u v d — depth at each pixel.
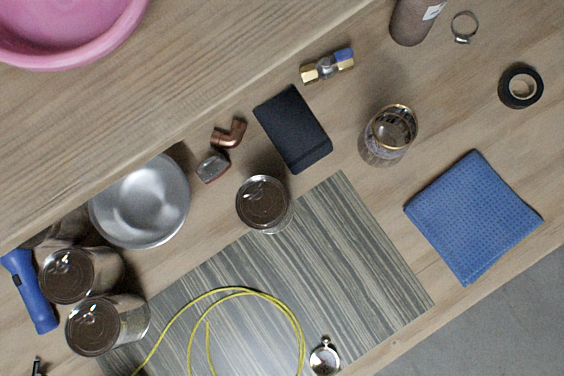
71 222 0.728
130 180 0.787
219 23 0.310
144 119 0.305
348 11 0.308
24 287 0.745
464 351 1.580
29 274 0.751
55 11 0.306
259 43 0.308
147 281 0.771
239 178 0.784
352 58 0.768
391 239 0.763
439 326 0.745
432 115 0.783
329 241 0.764
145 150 0.303
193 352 0.753
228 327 0.755
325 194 0.773
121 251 0.778
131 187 0.788
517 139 0.773
